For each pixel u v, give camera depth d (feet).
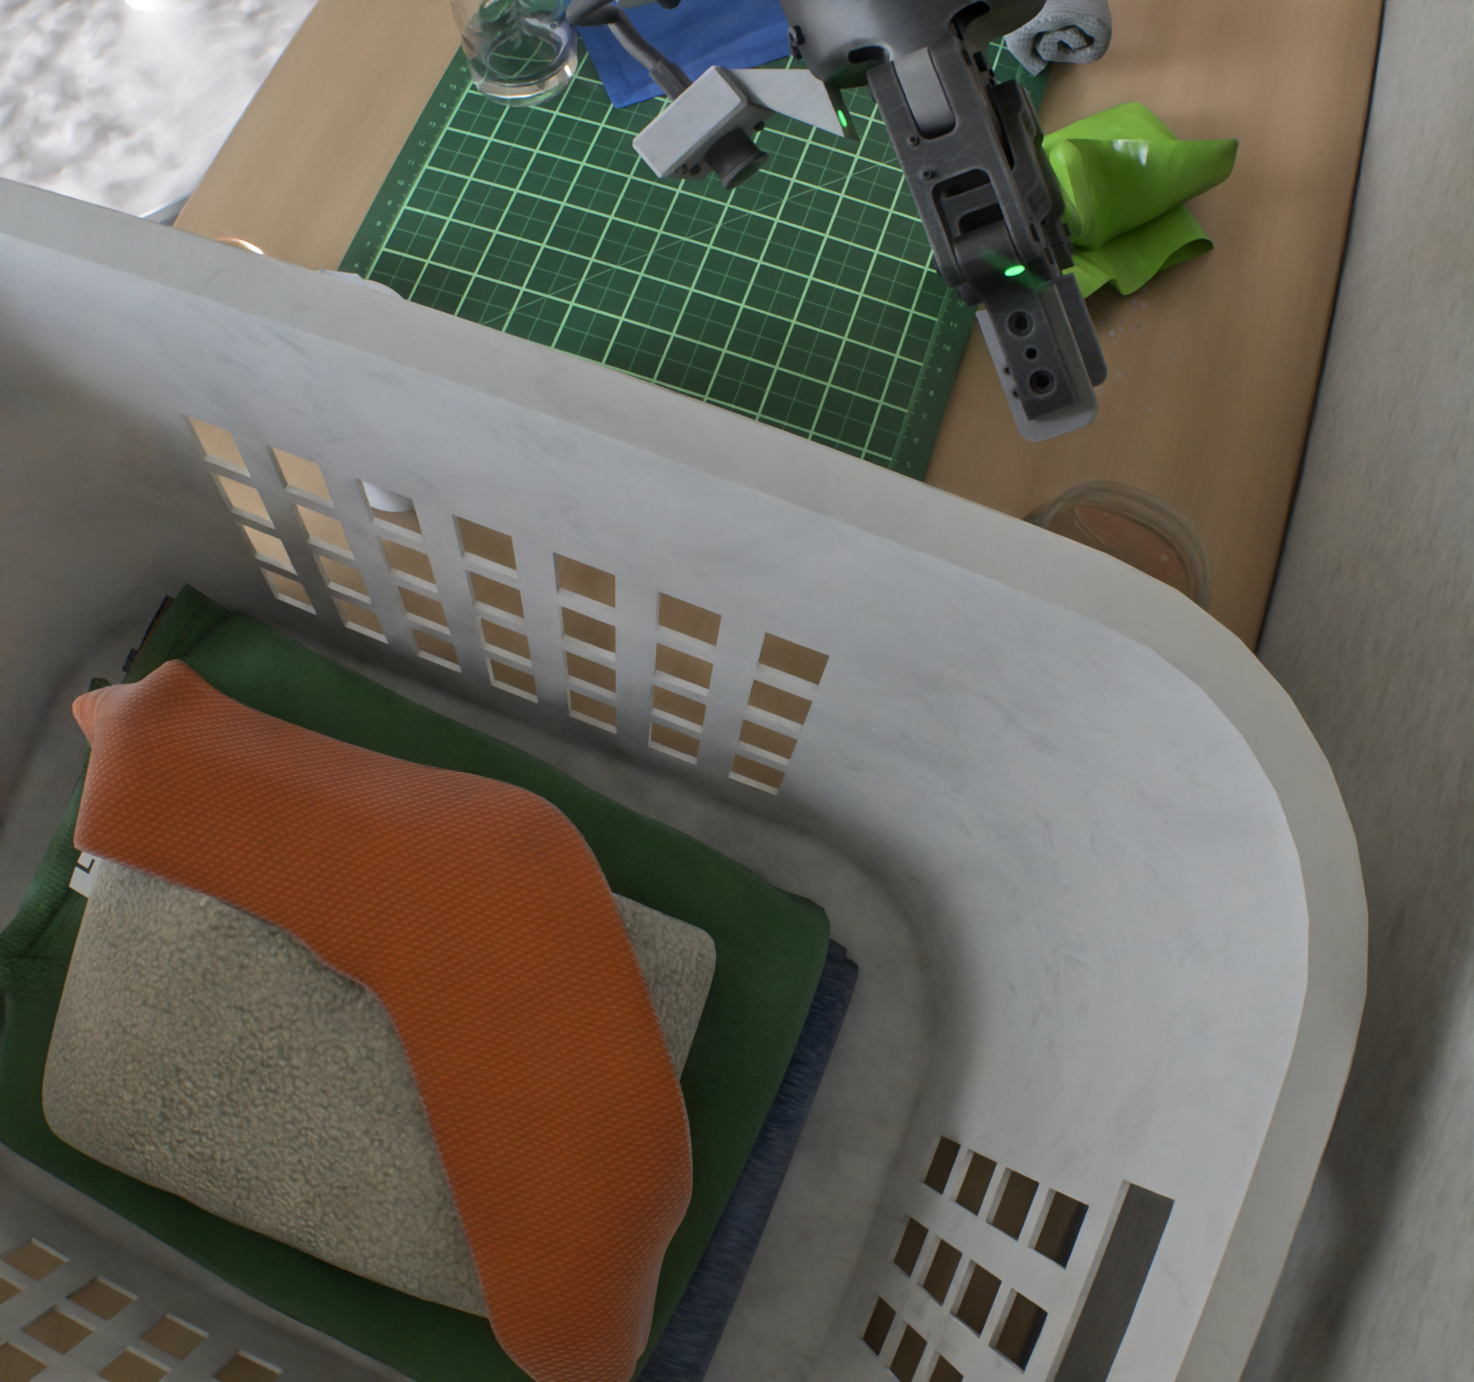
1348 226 2.196
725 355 2.027
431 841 1.459
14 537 1.603
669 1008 1.538
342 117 2.119
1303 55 2.255
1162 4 2.261
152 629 1.790
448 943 1.433
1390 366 1.770
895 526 1.082
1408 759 1.321
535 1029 1.421
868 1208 1.741
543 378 1.098
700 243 2.072
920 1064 1.792
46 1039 1.596
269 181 2.084
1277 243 2.144
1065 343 1.115
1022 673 1.198
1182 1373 0.931
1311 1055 0.995
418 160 2.090
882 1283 1.597
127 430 1.439
